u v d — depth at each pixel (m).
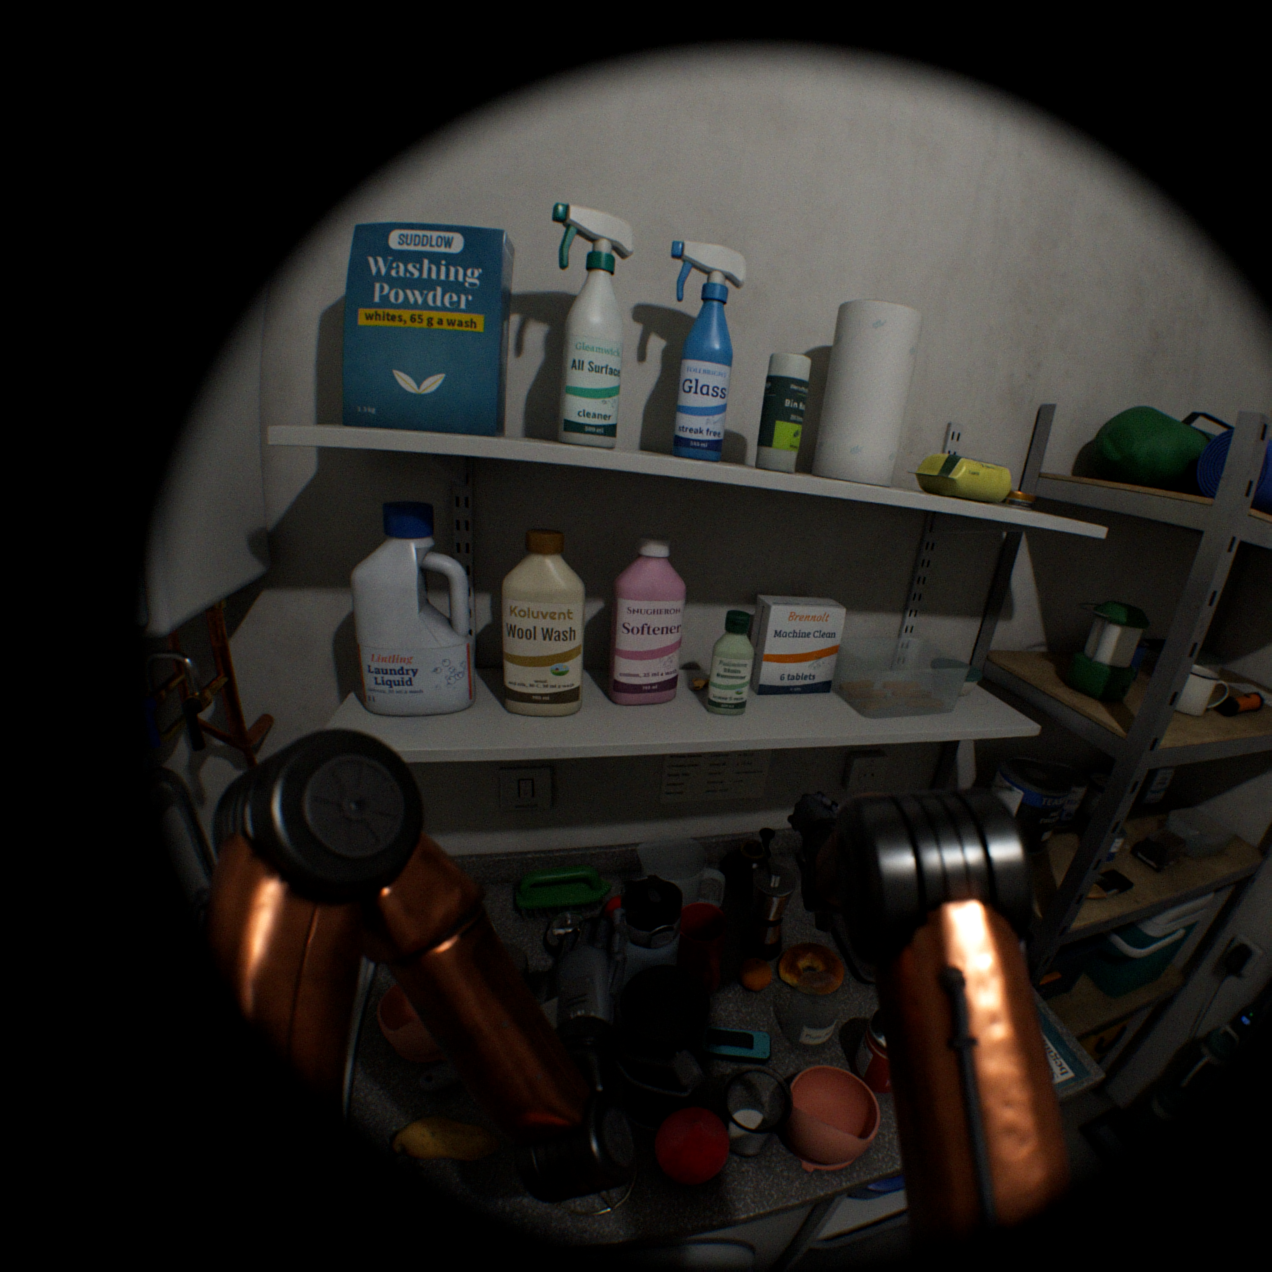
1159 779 1.298
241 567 0.571
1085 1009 1.223
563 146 0.593
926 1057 0.227
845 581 0.962
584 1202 0.519
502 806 0.909
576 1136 0.330
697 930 0.894
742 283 0.610
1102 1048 1.406
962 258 0.802
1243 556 1.250
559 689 0.688
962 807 0.291
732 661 0.746
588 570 0.817
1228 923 1.249
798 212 0.709
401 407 0.537
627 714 0.739
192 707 0.541
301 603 0.703
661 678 0.764
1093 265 0.870
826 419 0.716
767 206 0.695
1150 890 1.020
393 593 0.588
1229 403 1.097
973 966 0.241
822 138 0.675
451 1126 0.516
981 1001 0.232
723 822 1.088
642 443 0.772
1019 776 1.088
